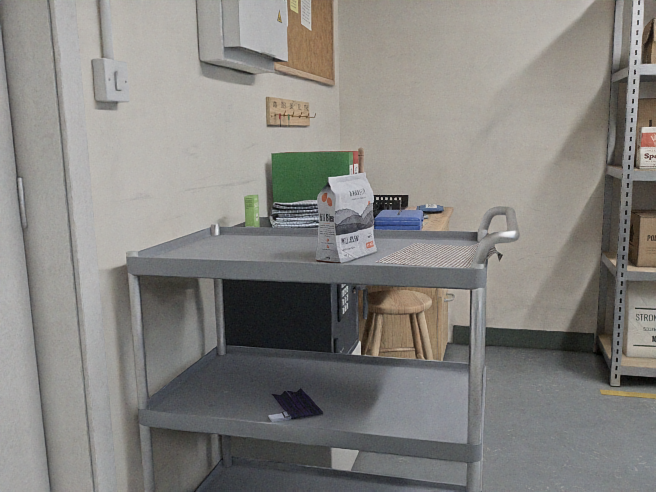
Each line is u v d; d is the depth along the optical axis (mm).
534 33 3004
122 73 1330
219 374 1657
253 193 2171
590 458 2159
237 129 2024
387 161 3294
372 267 1204
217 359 1769
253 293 1863
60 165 1213
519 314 3252
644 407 2543
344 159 2195
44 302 1279
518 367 3000
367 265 1206
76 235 1239
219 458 1953
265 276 1266
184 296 1706
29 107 1209
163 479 1621
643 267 2710
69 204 1229
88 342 1283
